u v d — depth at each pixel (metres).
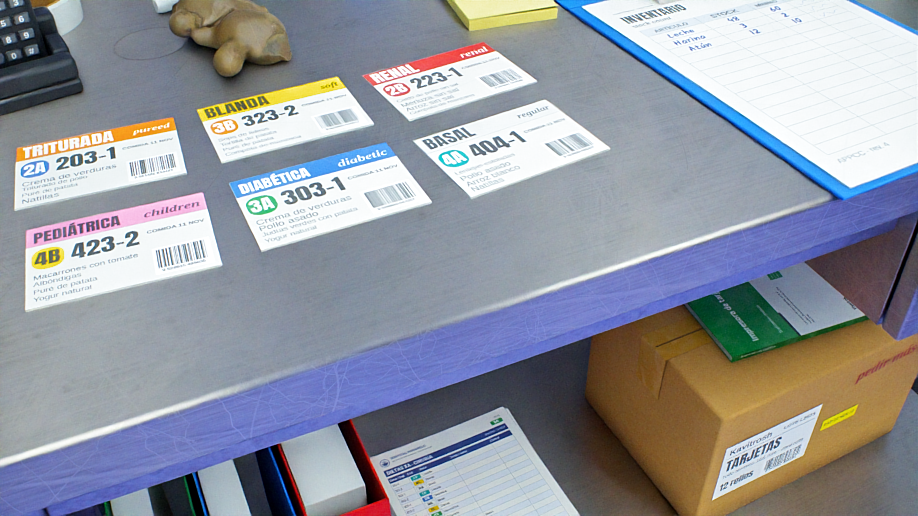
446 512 1.162
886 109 0.615
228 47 0.648
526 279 0.487
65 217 0.536
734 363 1.067
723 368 1.061
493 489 1.189
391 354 0.459
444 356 0.477
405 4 0.765
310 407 0.456
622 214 0.531
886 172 0.556
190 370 0.438
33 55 0.641
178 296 0.480
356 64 0.681
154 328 0.461
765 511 1.163
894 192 0.568
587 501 1.180
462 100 0.635
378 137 0.600
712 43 0.694
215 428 0.437
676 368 1.063
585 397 1.313
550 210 0.535
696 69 0.661
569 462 1.229
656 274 0.512
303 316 0.467
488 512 1.162
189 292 0.482
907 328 0.688
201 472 0.848
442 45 0.704
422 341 0.463
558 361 1.377
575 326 0.509
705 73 0.656
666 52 0.682
